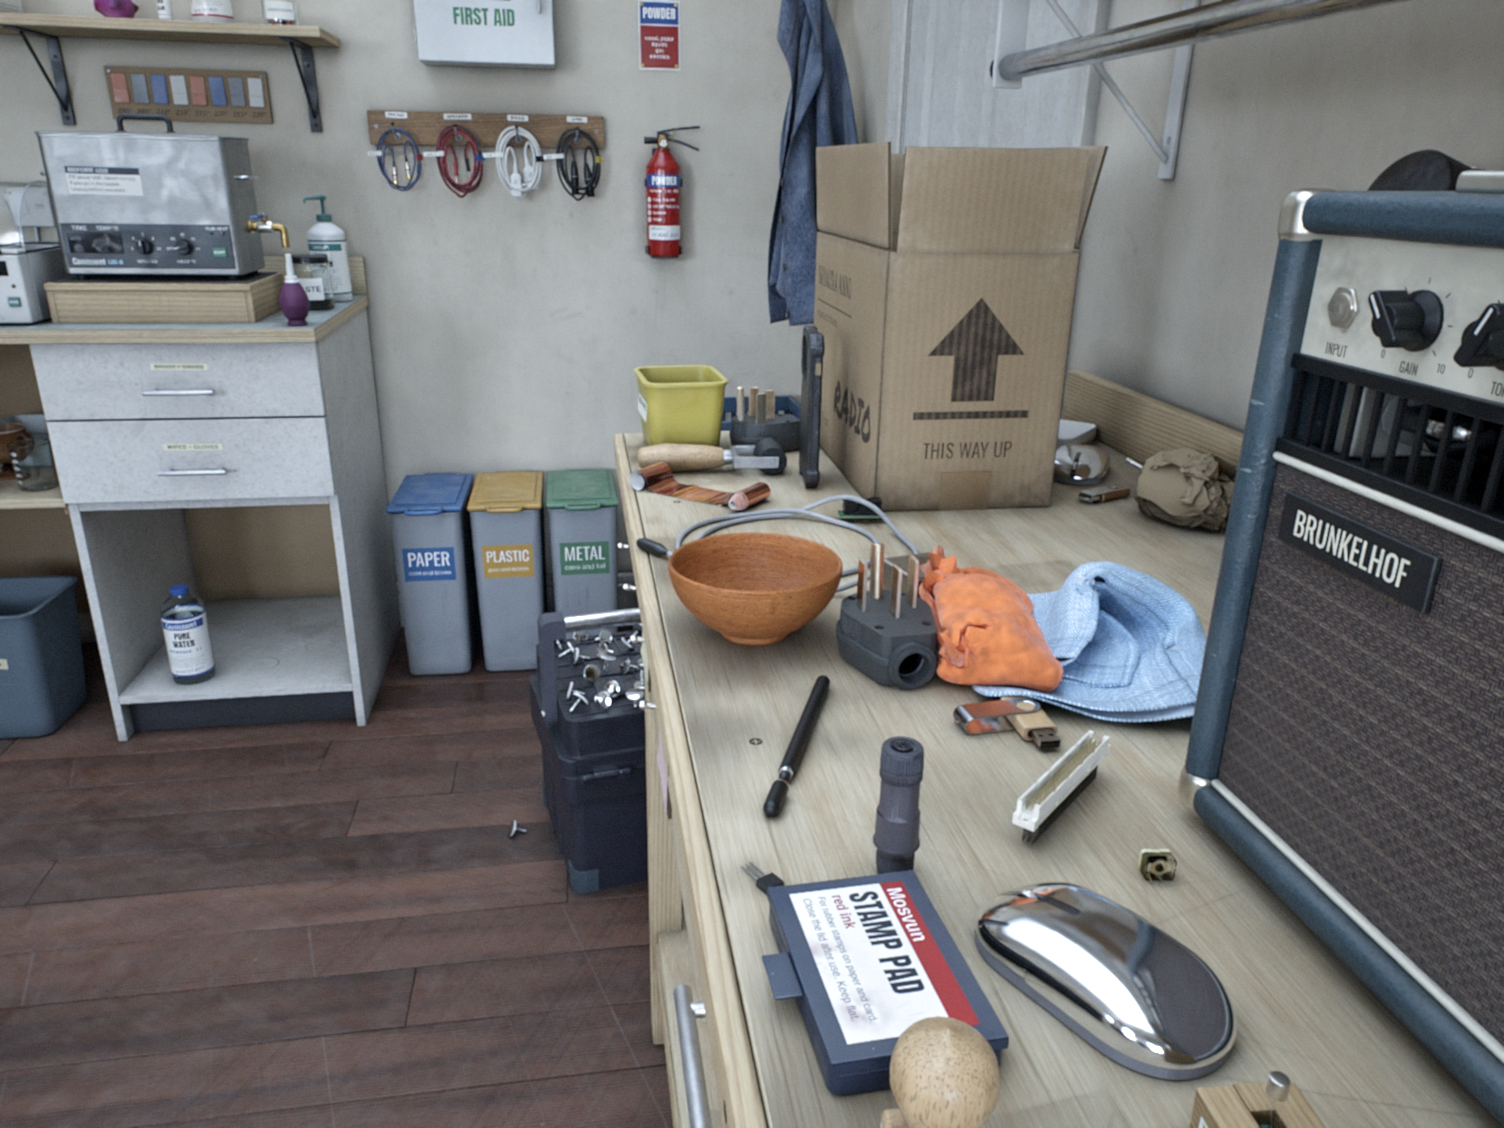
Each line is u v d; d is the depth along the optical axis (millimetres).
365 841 2035
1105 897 449
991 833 530
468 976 1701
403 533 2553
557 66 2570
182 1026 1599
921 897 456
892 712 646
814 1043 393
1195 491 955
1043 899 448
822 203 1190
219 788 2202
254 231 2250
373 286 2675
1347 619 430
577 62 2574
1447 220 362
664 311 2805
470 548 2743
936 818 541
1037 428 1017
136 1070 1523
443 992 1668
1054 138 1477
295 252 2622
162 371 2110
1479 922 374
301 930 1799
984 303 968
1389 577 403
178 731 2419
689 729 623
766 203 2751
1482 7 789
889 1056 375
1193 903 482
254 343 2117
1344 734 435
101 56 2425
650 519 995
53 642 2382
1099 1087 384
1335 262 432
